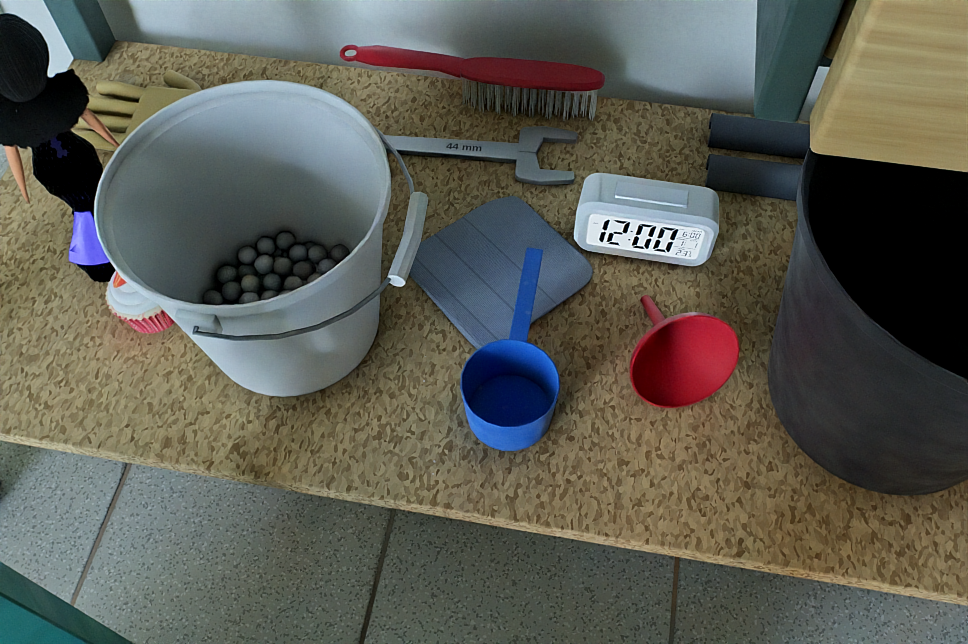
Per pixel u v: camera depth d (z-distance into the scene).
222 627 0.901
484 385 0.823
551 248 0.897
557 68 0.961
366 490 0.774
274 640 0.893
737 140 0.959
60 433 0.807
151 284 0.727
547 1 0.958
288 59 1.099
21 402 0.824
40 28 1.131
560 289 0.872
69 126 0.750
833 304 0.599
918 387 0.578
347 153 0.770
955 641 0.882
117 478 0.986
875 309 0.858
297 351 0.733
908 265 0.825
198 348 0.852
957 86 0.255
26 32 0.676
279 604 0.912
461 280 0.879
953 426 0.599
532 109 0.990
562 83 0.950
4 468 0.994
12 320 0.871
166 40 1.109
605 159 0.967
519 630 0.895
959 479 0.717
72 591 0.922
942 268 0.812
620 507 0.763
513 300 0.866
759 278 0.883
